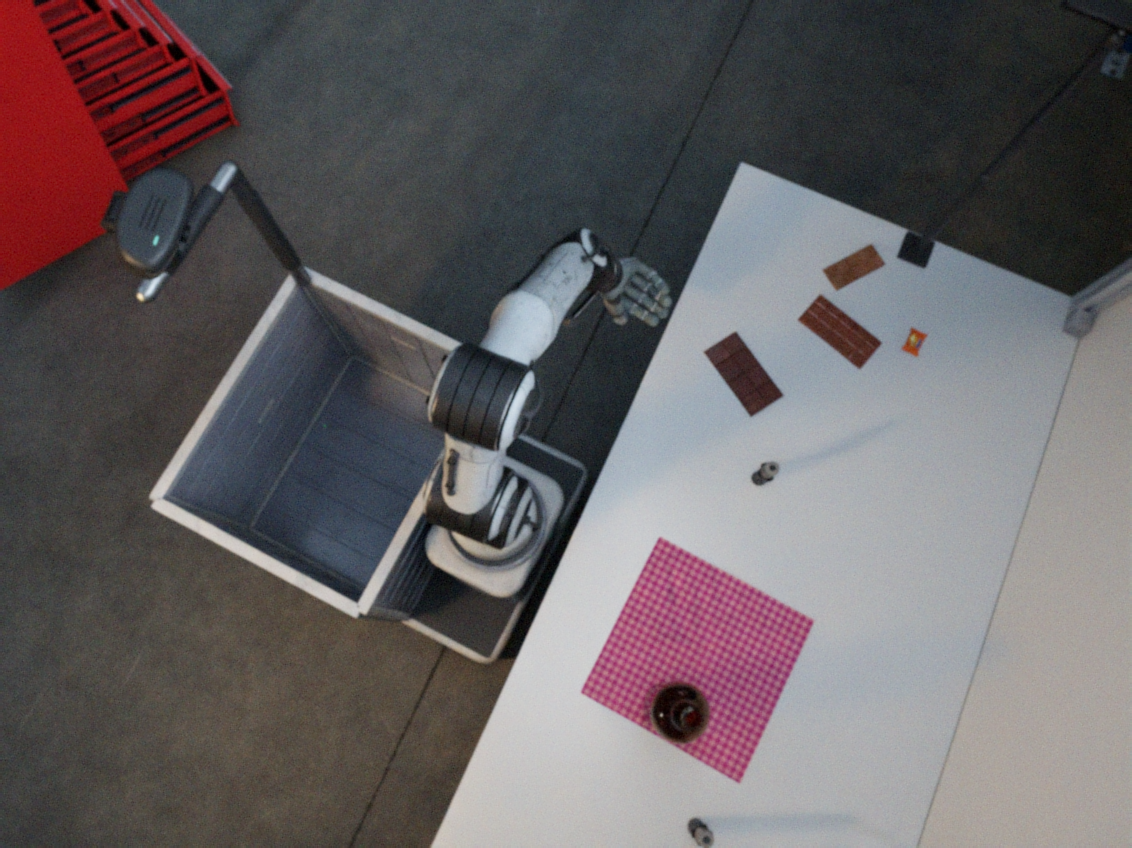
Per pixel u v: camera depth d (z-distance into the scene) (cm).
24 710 216.5
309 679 219.0
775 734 145.8
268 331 171.3
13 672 218.8
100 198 236.3
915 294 166.4
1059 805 111.4
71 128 211.7
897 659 149.1
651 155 257.6
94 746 214.4
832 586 152.2
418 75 264.1
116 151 234.1
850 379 161.9
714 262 167.8
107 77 213.6
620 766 144.4
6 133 200.0
